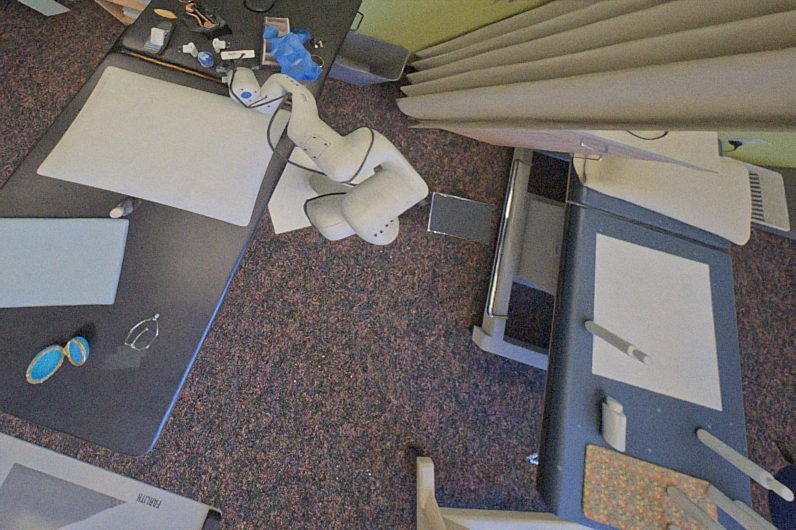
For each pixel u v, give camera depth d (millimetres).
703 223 1060
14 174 741
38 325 641
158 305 671
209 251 716
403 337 1297
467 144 1626
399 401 1220
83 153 661
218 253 717
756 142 1252
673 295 1038
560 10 776
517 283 1408
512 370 1288
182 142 676
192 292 685
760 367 1371
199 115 706
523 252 1375
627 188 1071
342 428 1176
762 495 1212
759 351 1393
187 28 851
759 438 1277
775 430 1292
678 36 483
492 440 1201
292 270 1350
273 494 1096
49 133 781
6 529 1011
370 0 1101
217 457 1118
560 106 669
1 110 1486
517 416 1234
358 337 1283
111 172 651
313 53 925
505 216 1366
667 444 893
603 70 617
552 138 1044
